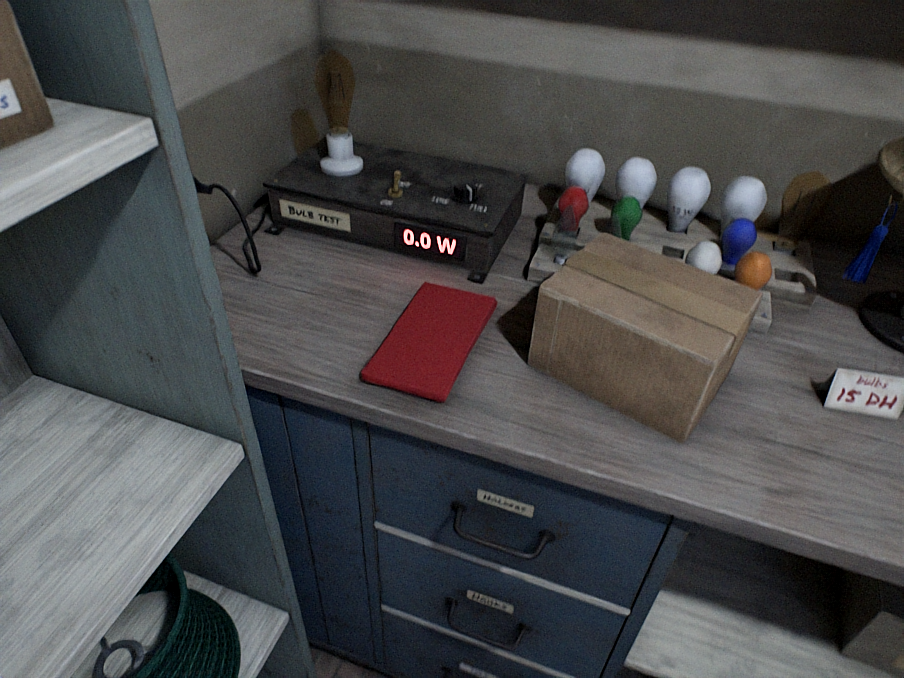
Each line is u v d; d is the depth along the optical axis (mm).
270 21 970
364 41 1093
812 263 908
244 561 823
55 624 498
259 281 880
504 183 974
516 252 961
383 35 1075
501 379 744
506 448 667
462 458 727
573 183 964
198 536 825
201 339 560
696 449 672
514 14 982
